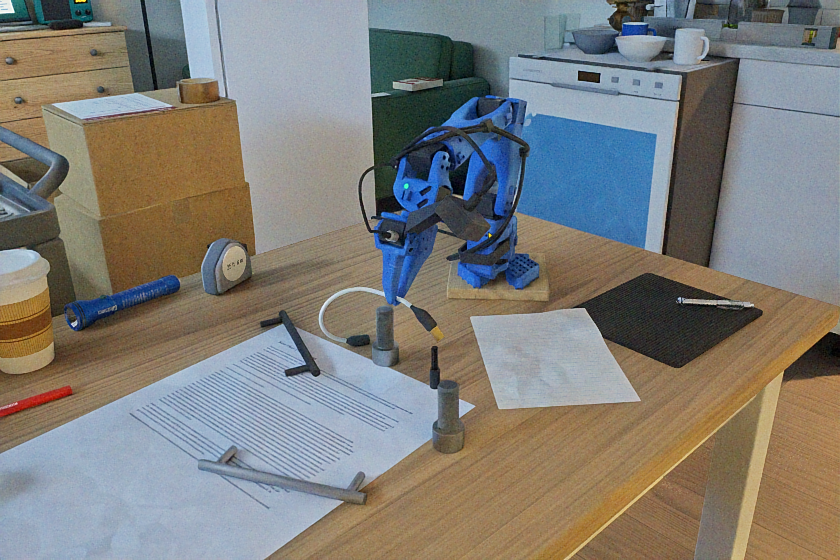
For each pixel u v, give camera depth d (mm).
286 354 863
